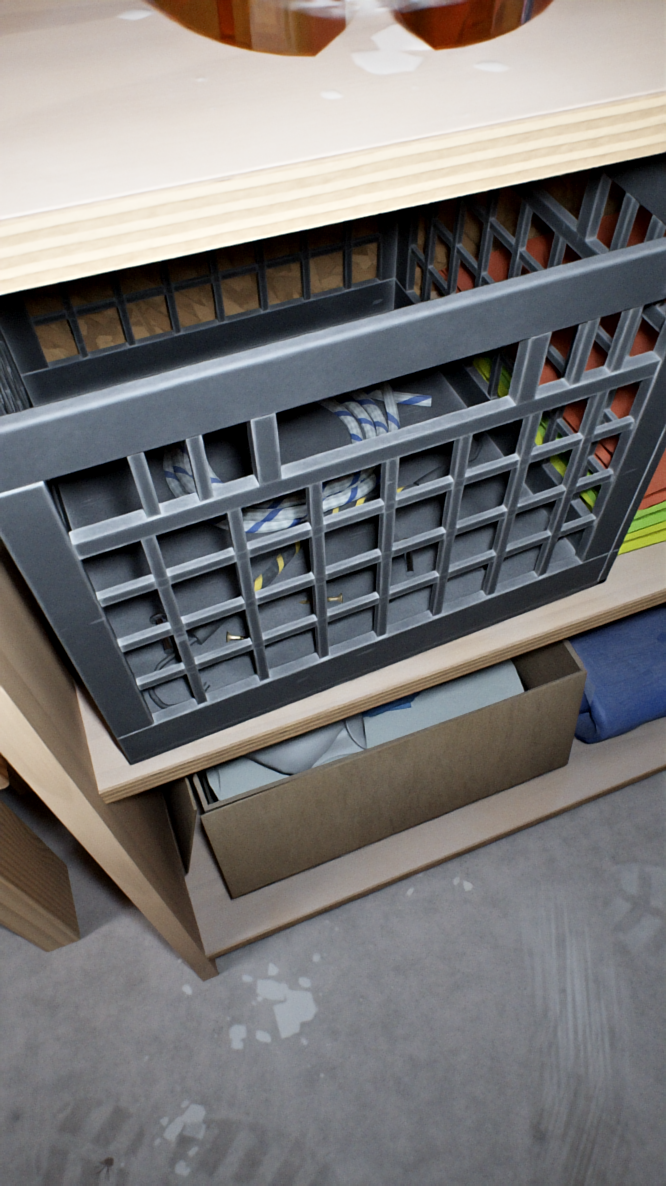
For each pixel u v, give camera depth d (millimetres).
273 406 303
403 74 234
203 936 803
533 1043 838
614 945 894
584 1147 787
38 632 452
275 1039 838
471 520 430
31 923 795
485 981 872
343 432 628
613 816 978
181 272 651
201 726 473
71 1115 798
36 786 400
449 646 538
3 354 547
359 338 295
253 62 237
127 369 651
